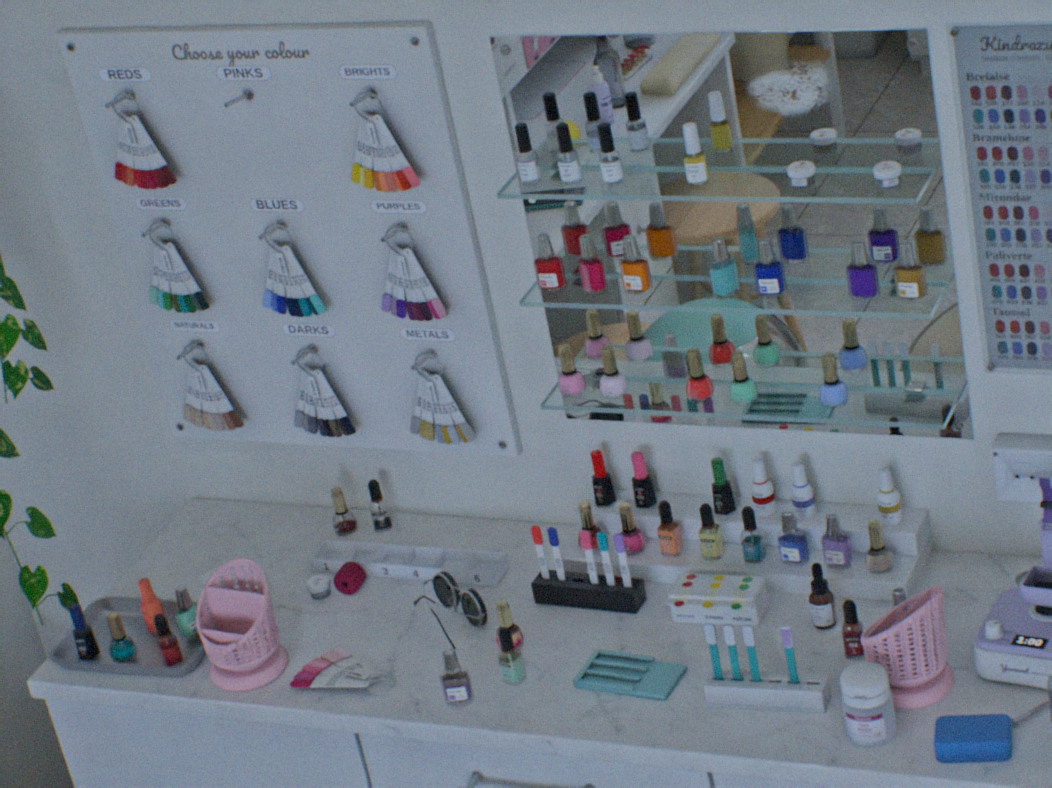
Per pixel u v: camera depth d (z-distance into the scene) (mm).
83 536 4075
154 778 3600
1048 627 3147
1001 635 3145
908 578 3349
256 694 3434
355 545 3687
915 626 3093
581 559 3528
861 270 3218
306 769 3469
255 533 3805
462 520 3732
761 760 3117
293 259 3563
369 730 3351
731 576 3395
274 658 3470
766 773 3123
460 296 3514
